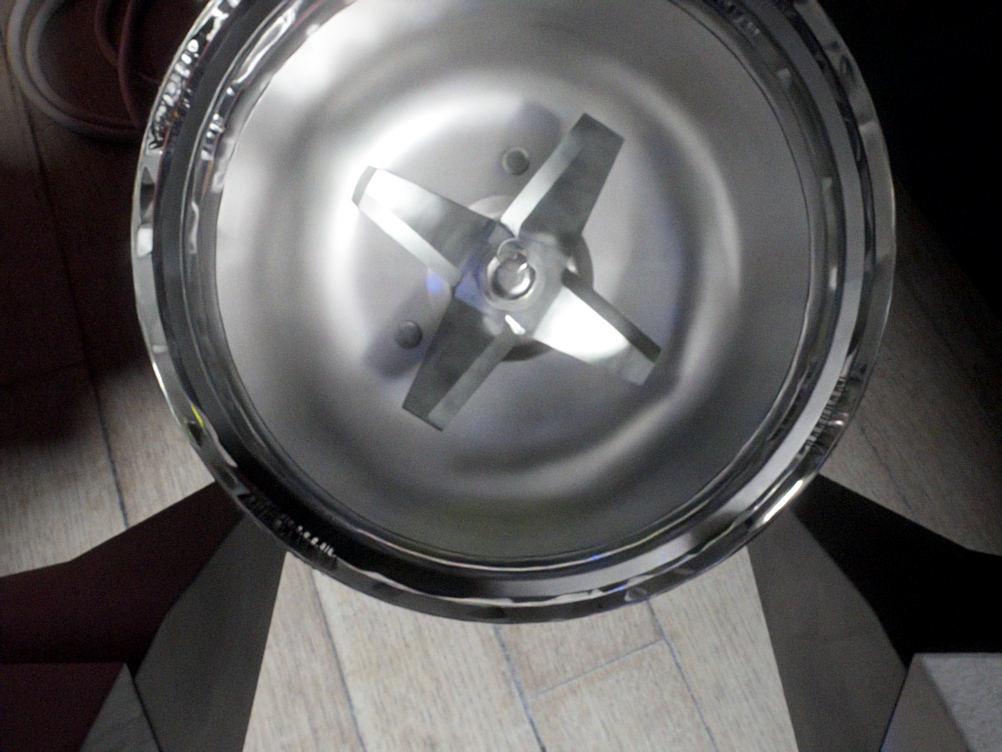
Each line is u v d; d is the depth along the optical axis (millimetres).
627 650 309
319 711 296
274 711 295
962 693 70
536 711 299
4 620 82
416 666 303
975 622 80
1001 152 918
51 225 370
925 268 382
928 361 363
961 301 376
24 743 67
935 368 362
